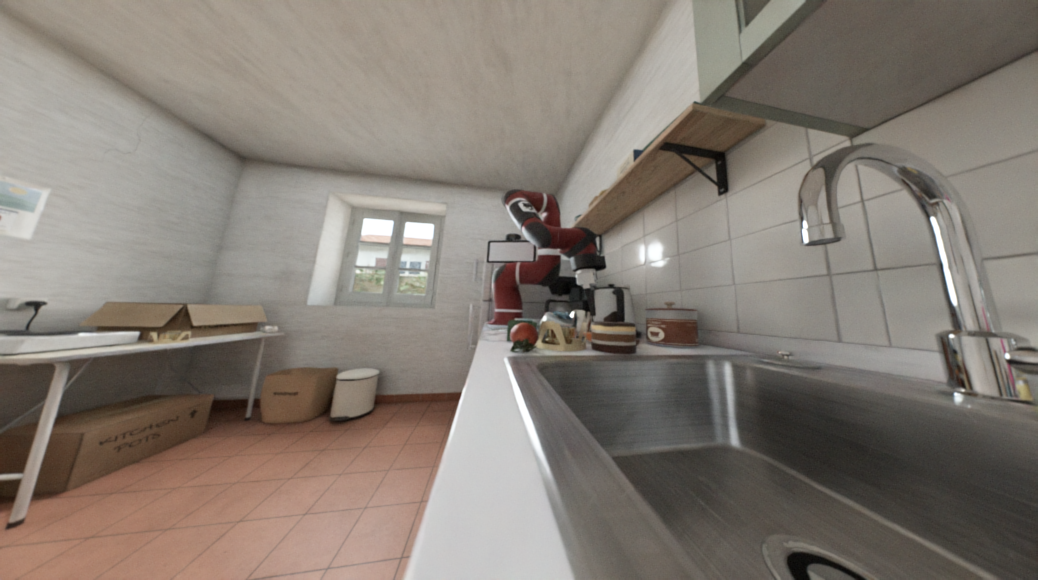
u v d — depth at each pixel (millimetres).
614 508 82
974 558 179
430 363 1851
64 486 861
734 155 557
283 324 1712
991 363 206
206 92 1262
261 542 702
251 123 1470
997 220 260
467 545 70
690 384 359
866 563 181
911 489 209
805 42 247
